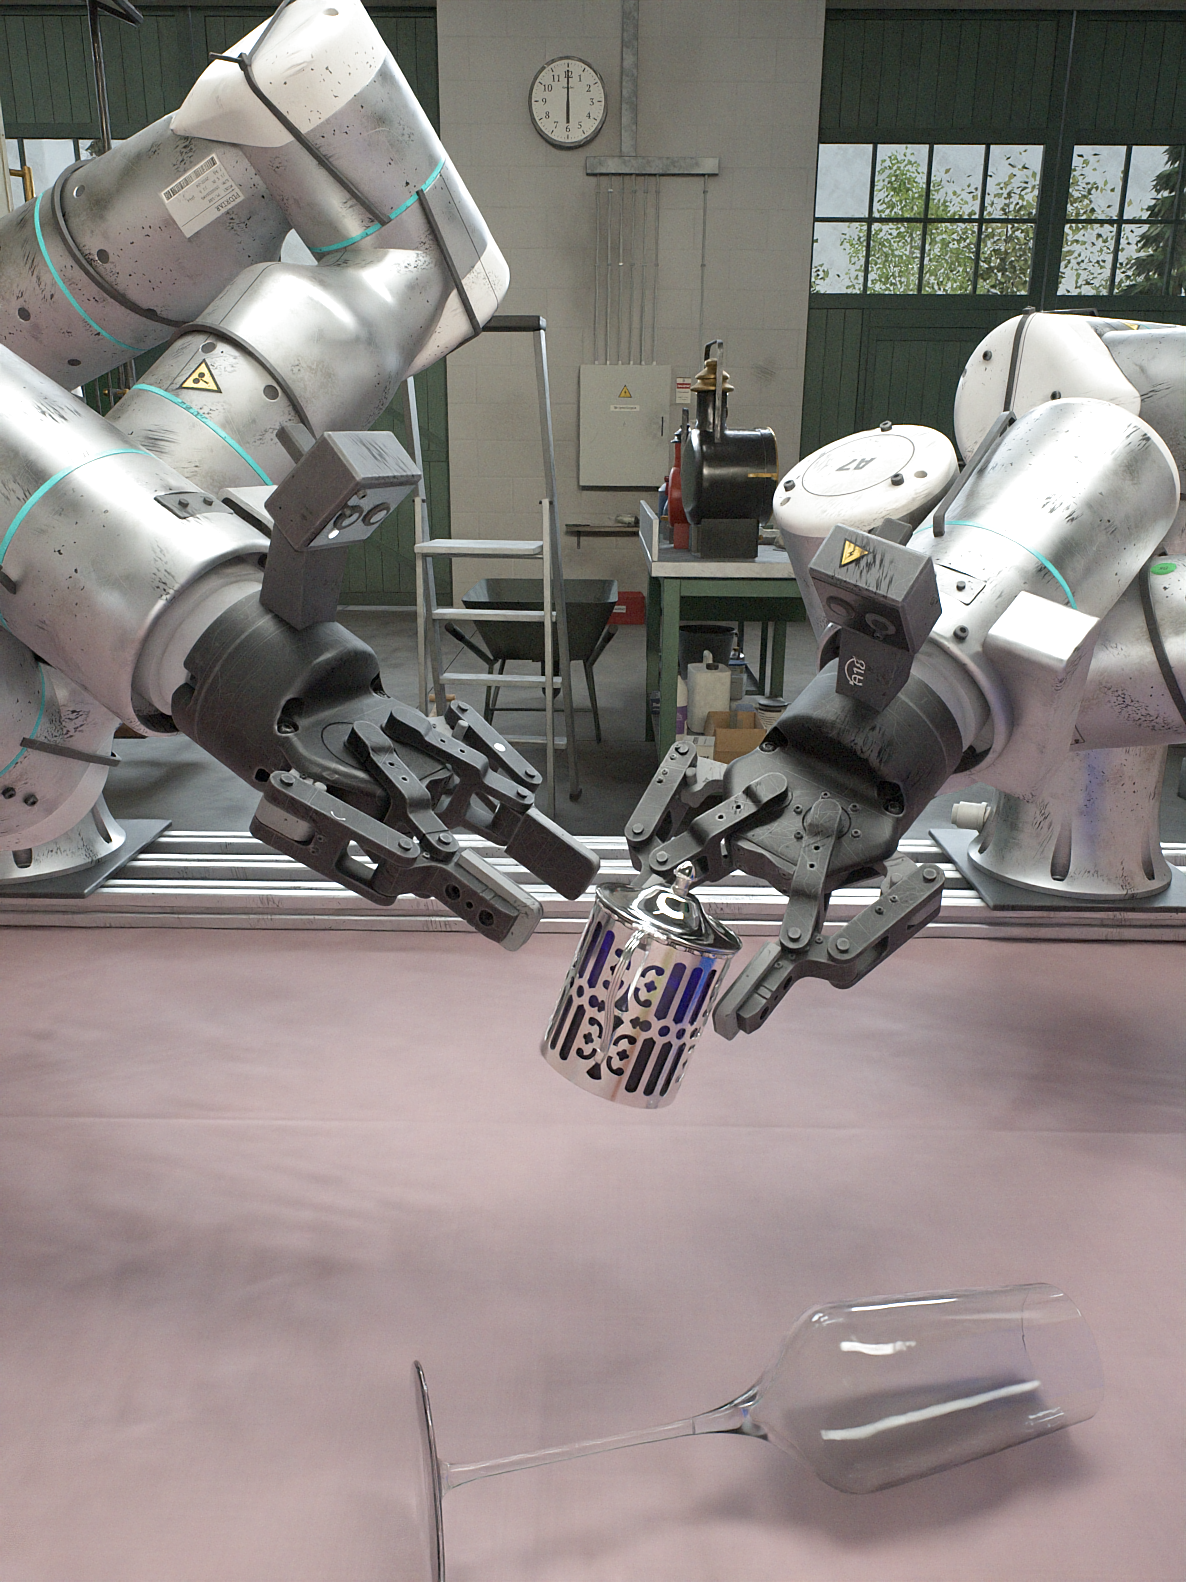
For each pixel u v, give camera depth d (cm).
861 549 42.7
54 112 775.2
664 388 776.0
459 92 742.7
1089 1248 54.5
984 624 48.7
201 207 65.0
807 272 771.2
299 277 60.3
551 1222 56.0
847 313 805.2
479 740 49.5
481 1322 49.5
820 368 816.1
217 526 45.1
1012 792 53.3
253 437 58.6
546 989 80.4
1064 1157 61.6
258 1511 40.6
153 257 67.1
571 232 766.0
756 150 750.2
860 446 62.7
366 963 84.3
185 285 68.6
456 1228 55.5
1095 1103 66.8
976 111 767.6
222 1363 47.2
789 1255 53.8
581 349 787.3
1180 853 100.4
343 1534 39.7
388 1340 48.5
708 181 755.9
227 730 43.8
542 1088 67.9
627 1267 52.9
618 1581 38.2
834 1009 77.9
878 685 46.9
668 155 751.8
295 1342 48.3
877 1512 40.8
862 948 43.4
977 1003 78.9
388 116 61.4
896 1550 39.3
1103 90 763.0
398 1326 49.2
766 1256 53.8
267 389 58.9
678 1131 63.7
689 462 335.6
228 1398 45.4
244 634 43.6
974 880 91.8
